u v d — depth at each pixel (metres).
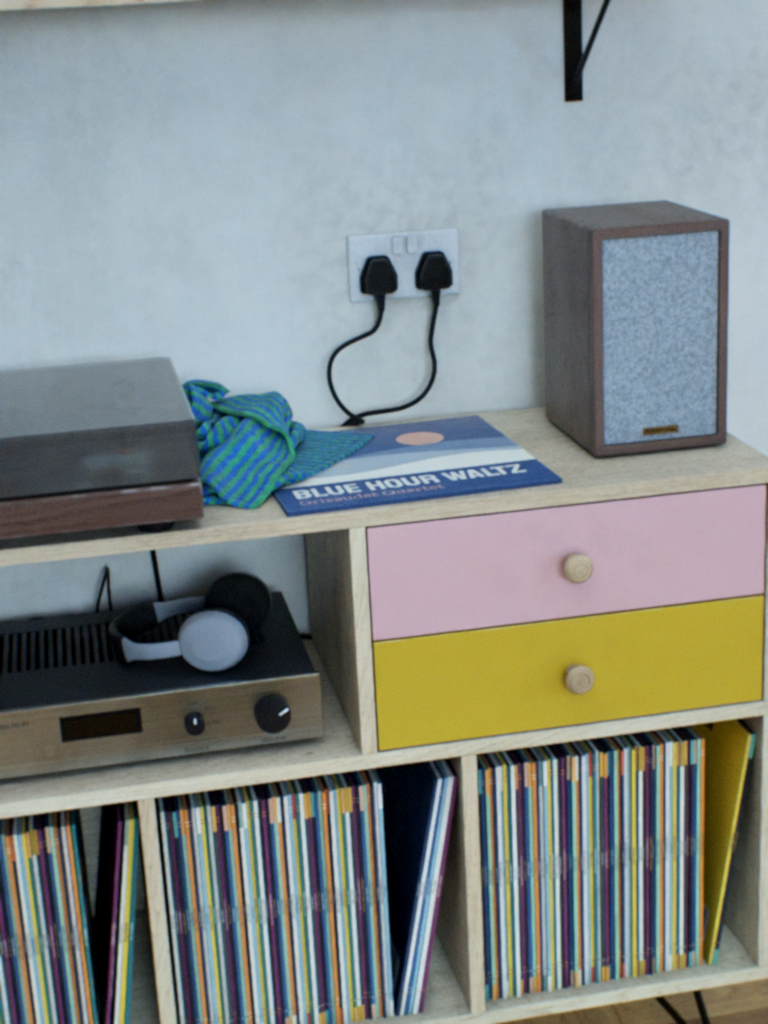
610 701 1.931
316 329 2.131
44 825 1.865
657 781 1.997
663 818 2.020
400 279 2.126
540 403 2.222
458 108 2.086
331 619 2.015
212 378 2.122
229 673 1.904
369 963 1.991
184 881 1.914
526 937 2.028
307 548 2.168
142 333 2.087
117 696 1.852
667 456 1.948
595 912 2.035
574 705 1.923
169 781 1.846
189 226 2.061
